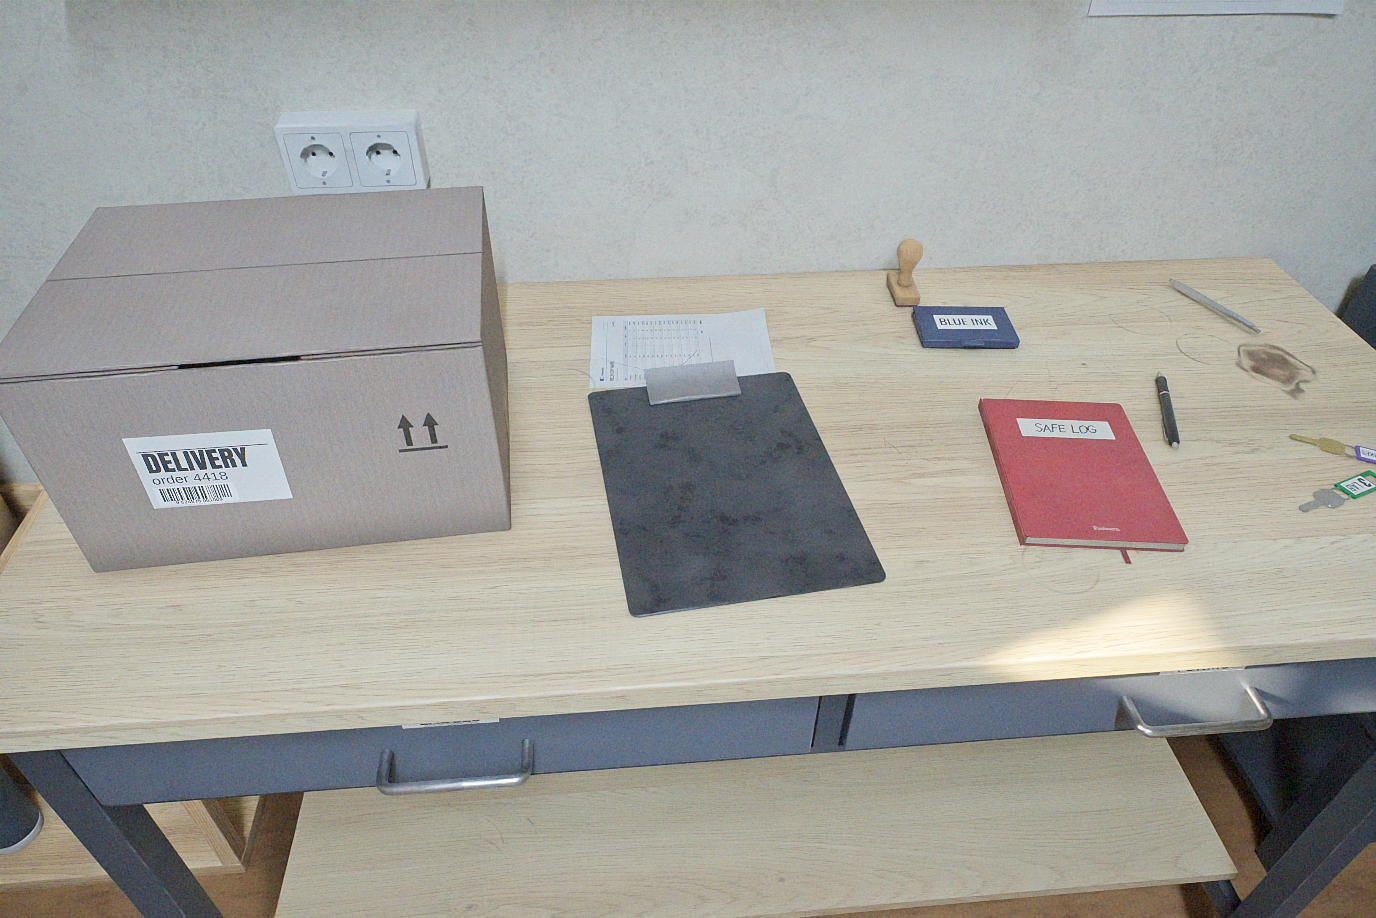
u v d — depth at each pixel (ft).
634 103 3.504
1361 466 3.082
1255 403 3.339
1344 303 4.417
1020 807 4.664
